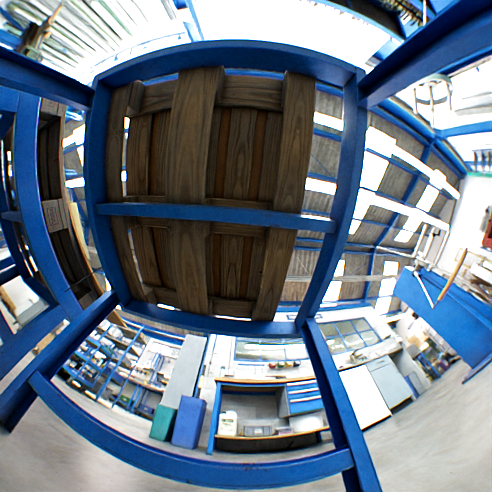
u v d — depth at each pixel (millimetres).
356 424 121
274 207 420
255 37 1053
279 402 1128
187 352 1946
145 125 408
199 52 195
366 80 179
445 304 562
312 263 4510
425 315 734
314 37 881
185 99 297
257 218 372
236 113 412
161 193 516
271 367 1782
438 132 1399
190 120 324
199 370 1731
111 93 246
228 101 378
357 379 1094
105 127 294
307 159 367
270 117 417
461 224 2203
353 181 312
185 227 443
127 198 441
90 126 235
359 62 1055
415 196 3009
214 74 268
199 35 889
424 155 2078
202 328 518
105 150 333
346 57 1065
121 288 500
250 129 436
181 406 856
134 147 439
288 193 404
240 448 649
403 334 3981
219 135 456
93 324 325
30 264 325
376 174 2927
